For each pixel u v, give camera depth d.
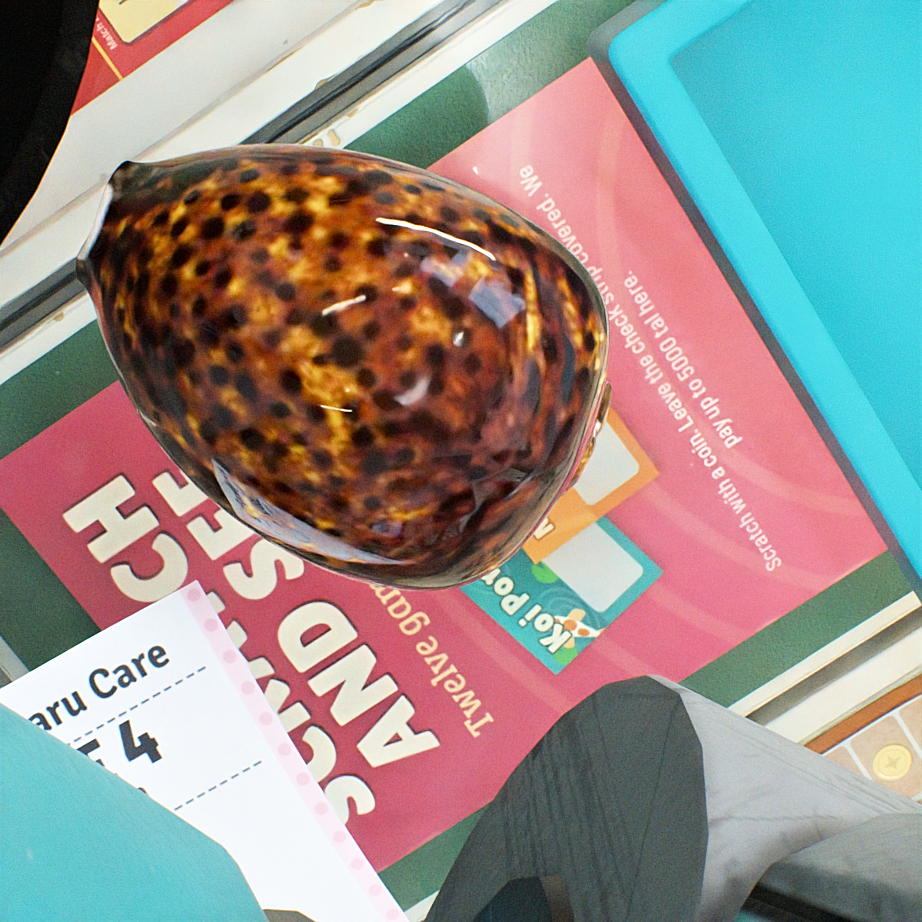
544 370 0.215
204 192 0.218
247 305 0.205
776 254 0.230
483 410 0.208
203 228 0.213
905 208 0.244
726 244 0.229
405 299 0.206
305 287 0.205
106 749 0.261
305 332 0.203
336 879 0.266
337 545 0.220
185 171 0.224
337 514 0.213
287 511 0.216
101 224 0.228
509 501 0.218
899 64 0.238
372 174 0.218
